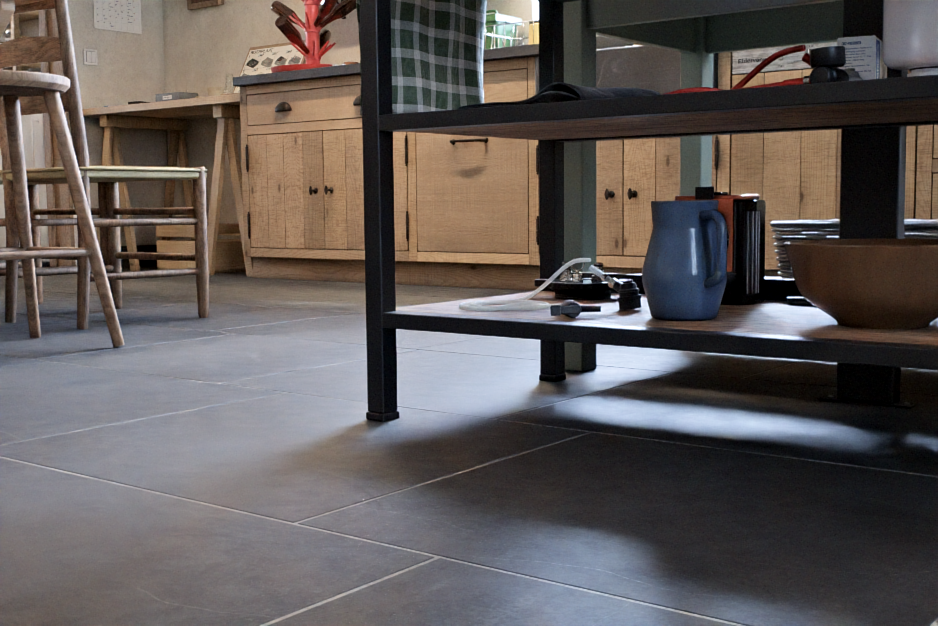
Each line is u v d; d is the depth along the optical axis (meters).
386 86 1.776
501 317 1.698
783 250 2.225
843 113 1.562
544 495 1.344
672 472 1.450
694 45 2.651
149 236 6.504
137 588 1.033
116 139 6.020
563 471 1.462
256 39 6.056
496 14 4.846
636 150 4.071
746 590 1.010
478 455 1.560
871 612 0.953
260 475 1.459
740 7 2.063
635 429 1.725
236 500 1.337
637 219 4.091
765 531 1.188
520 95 4.350
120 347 2.795
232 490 1.384
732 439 1.646
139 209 3.645
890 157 1.856
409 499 1.333
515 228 4.414
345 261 5.038
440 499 1.331
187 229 5.855
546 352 2.193
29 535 1.203
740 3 2.062
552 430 1.725
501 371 2.331
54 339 2.978
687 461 1.511
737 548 1.132
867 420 1.775
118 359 2.576
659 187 4.028
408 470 1.477
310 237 5.085
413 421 1.808
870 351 1.336
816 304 1.525
